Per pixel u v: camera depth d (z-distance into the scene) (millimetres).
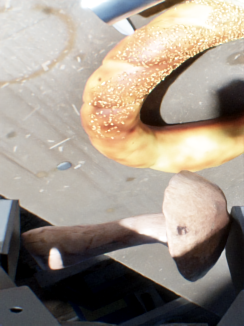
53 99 506
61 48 468
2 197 2071
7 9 421
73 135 548
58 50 468
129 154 534
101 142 518
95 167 594
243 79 572
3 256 209
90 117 496
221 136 579
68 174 588
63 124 533
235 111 605
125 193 645
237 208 247
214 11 460
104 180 615
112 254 731
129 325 2008
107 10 395
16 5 422
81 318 2621
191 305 2026
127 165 555
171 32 459
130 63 467
